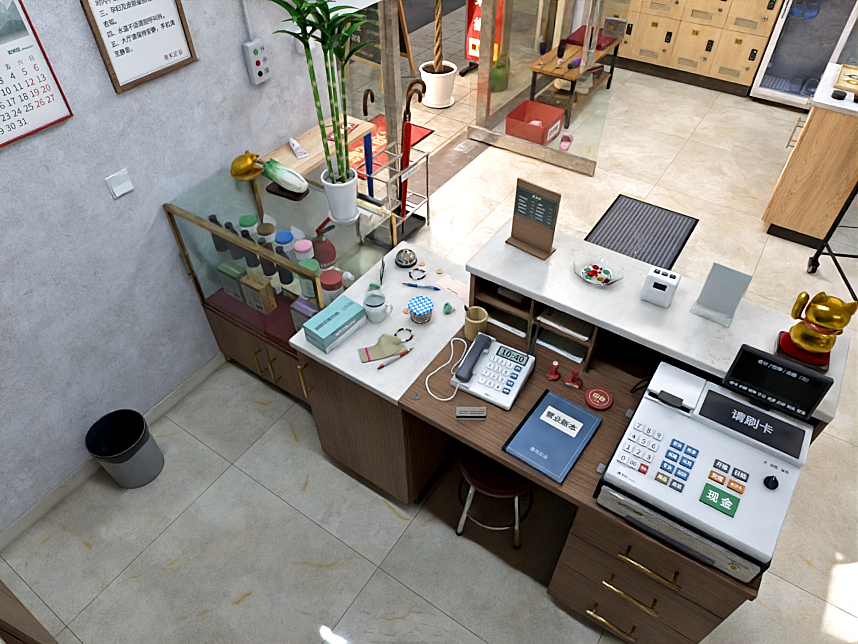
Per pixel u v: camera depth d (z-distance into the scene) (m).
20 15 1.578
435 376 1.798
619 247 3.526
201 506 2.350
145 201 2.160
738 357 1.407
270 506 2.349
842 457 2.489
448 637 1.999
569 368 1.818
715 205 3.853
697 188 4.000
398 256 2.156
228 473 2.456
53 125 1.779
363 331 1.937
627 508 1.418
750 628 2.008
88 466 2.416
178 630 2.016
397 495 2.250
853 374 2.817
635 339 1.588
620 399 1.731
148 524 2.295
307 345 1.893
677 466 1.401
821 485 2.396
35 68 1.663
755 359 1.385
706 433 1.437
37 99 1.701
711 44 4.871
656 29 5.051
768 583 2.116
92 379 2.274
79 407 2.273
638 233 3.625
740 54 4.801
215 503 2.359
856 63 4.678
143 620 2.039
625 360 1.840
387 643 1.987
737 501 1.334
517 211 1.798
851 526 2.267
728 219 3.739
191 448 2.544
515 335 1.920
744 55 4.789
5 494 2.143
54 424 2.206
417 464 2.134
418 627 2.023
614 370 1.811
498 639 1.994
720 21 4.739
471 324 1.843
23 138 1.721
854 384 2.773
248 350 2.615
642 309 1.646
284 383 2.609
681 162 4.248
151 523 2.298
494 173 4.147
